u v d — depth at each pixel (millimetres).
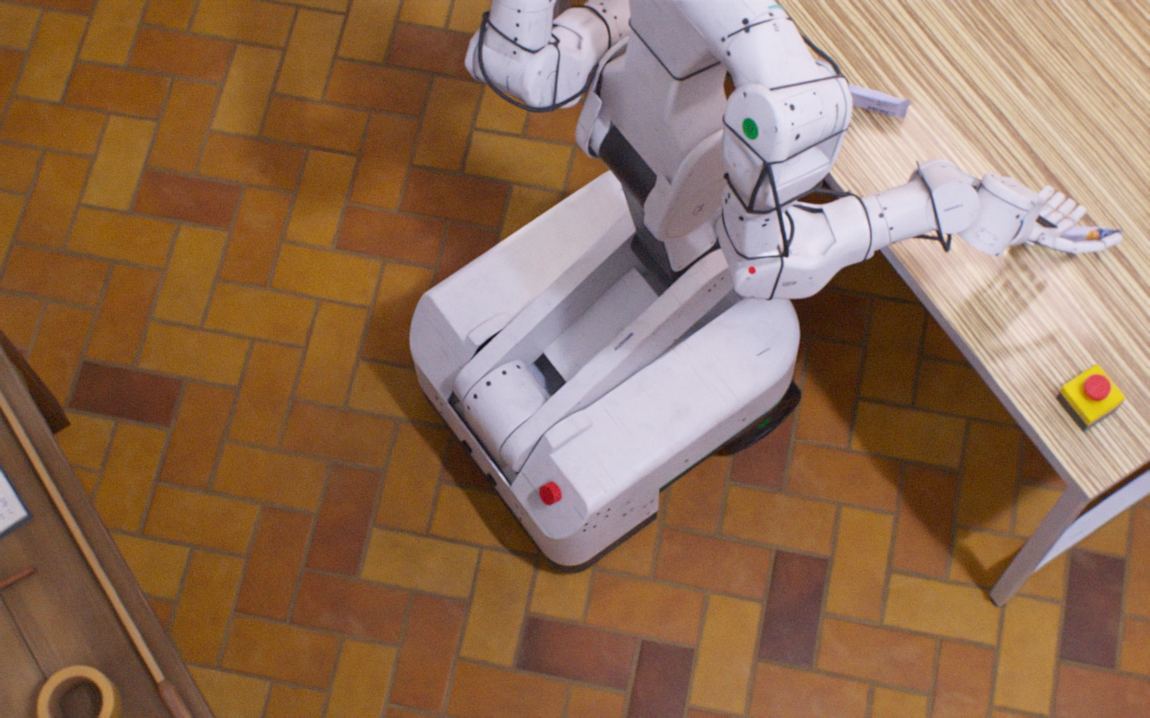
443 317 3311
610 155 2787
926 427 3599
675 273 3137
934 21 3084
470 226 3794
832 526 3530
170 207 3830
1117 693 3394
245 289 3755
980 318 2881
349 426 3637
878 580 3488
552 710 3415
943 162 2627
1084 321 2874
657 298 3281
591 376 3183
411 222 3801
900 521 3530
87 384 3687
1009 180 2642
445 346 3334
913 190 2582
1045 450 2818
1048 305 2886
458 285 3329
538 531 3324
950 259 2921
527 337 3255
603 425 3220
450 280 3335
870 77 3048
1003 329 2873
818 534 3525
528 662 3450
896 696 3405
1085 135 2996
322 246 3786
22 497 2674
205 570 3536
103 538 2647
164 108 3921
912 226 2578
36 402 3499
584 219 3370
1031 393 2832
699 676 3430
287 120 3899
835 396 3629
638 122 2672
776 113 2292
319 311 3732
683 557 3516
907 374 3642
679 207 2721
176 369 3694
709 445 3309
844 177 2981
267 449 3625
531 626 3475
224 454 3623
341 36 3974
